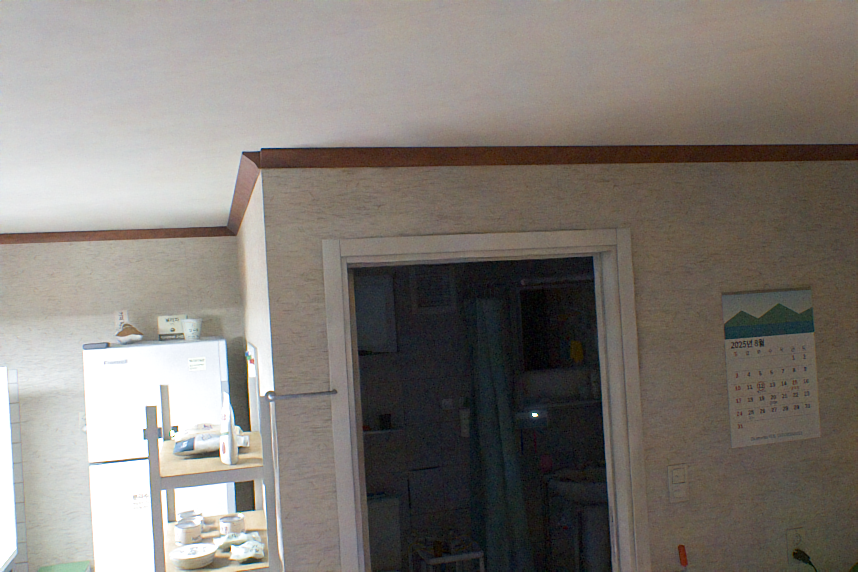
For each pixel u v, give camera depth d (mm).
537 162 2508
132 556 3484
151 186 2799
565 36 1418
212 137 2069
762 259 2733
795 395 2749
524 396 4738
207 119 1872
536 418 4711
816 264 2792
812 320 2776
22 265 4042
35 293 4055
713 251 2682
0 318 4008
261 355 2755
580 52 1519
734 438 2679
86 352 3457
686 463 2633
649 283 2614
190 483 2244
